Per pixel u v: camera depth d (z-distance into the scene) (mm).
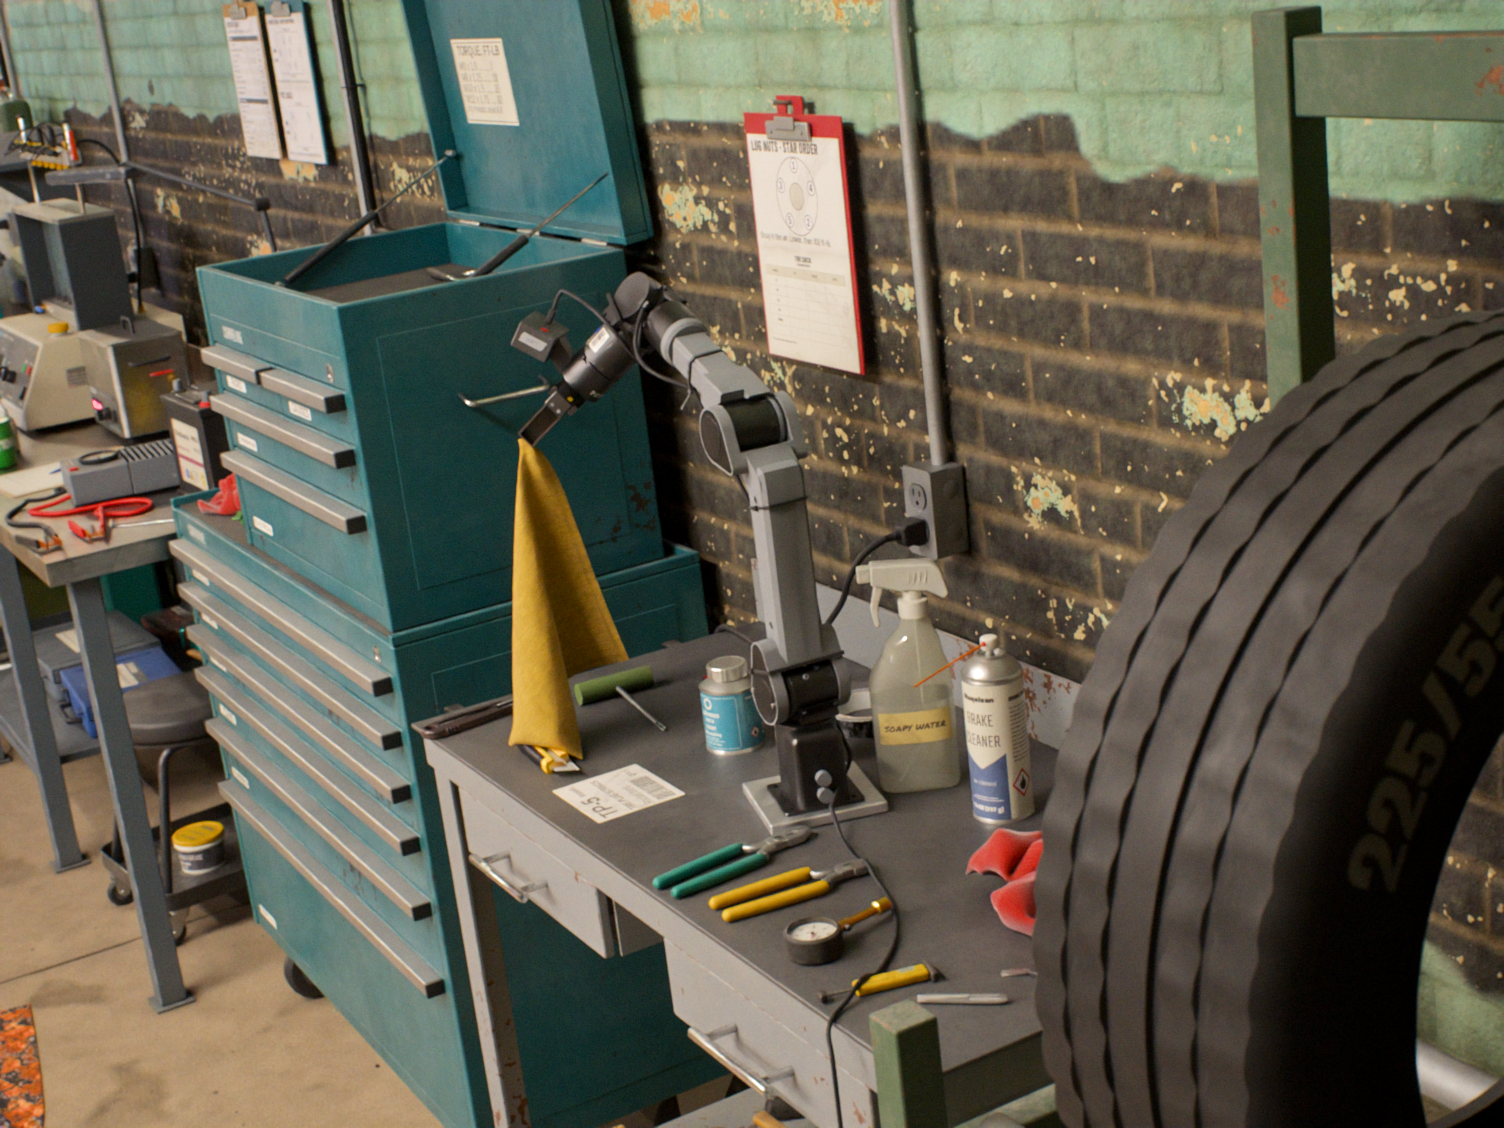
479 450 2979
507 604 2993
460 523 2986
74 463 4255
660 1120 3365
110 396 4725
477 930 2839
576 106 3117
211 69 4744
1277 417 1273
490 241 3415
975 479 2518
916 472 2530
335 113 4122
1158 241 2135
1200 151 2050
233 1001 4122
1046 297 2315
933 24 2373
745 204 2830
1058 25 2193
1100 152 2176
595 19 2942
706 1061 3311
